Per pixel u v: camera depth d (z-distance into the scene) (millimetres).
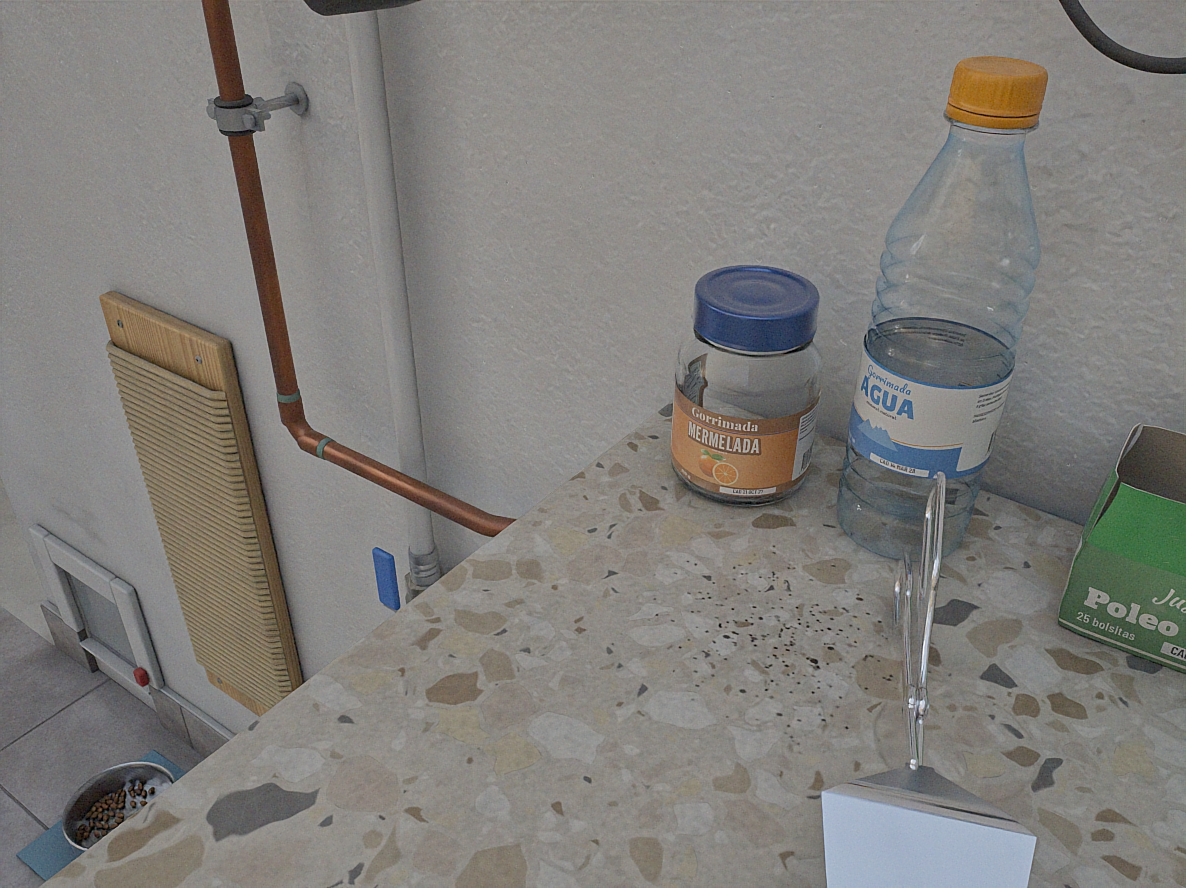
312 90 706
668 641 428
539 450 734
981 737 386
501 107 615
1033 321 484
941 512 384
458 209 674
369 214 678
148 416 1017
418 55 635
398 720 392
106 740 1448
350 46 618
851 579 462
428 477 830
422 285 729
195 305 923
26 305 1134
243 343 904
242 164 693
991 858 299
